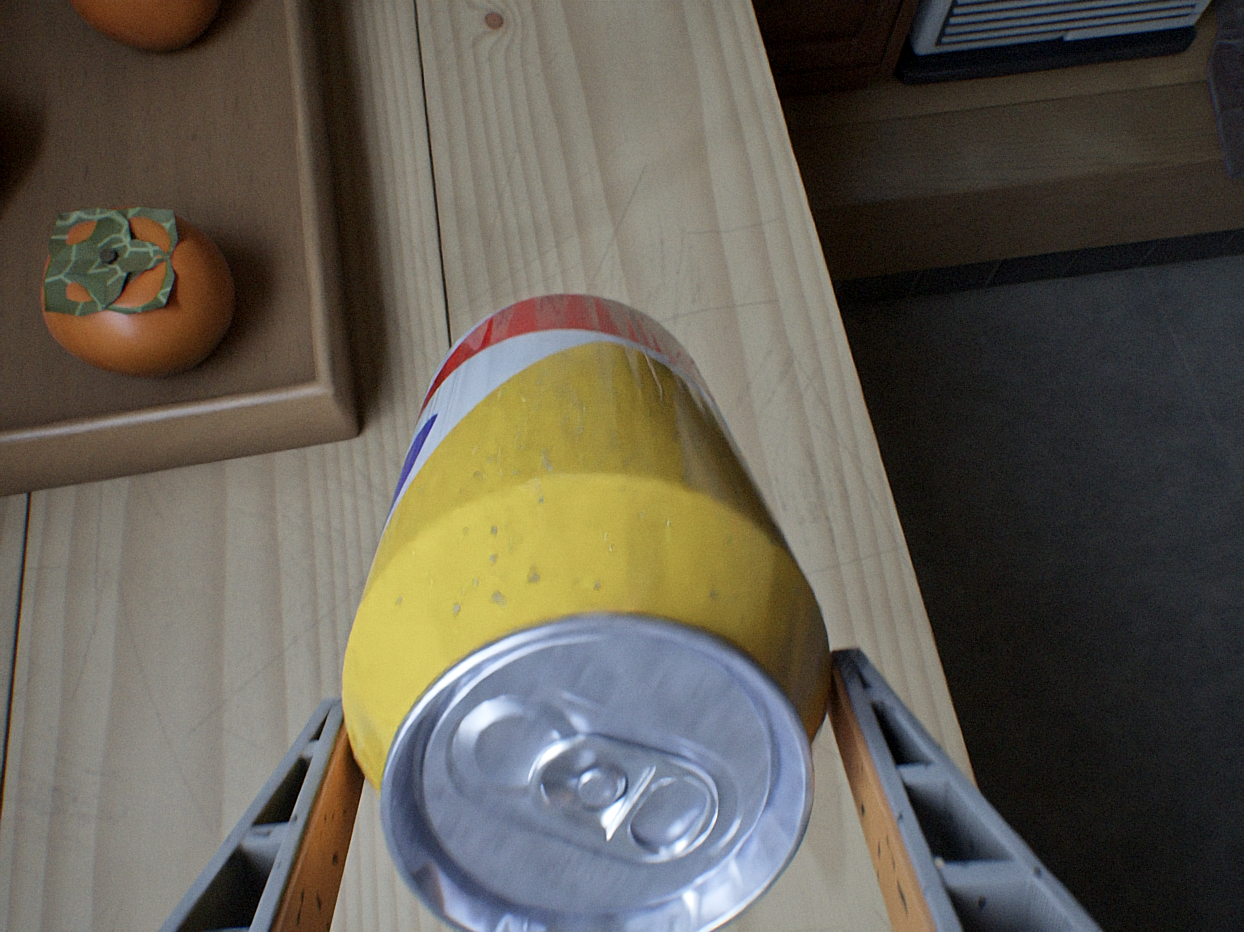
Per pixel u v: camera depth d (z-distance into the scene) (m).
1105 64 1.250
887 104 1.221
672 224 0.474
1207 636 1.232
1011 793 1.154
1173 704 1.198
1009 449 1.332
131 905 0.352
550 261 0.464
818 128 1.207
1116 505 1.301
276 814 0.124
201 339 0.402
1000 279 1.414
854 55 1.139
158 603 0.396
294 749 0.131
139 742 0.375
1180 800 1.154
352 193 0.479
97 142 0.479
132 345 0.386
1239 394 1.370
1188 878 1.121
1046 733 1.182
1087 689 1.204
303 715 0.379
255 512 0.412
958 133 1.204
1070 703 1.197
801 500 0.417
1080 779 1.162
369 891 0.355
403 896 0.354
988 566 1.265
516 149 0.491
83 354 0.392
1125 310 1.423
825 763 0.374
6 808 0.365
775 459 0.425
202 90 0.493
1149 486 1.313
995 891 0.103
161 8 0.468
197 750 0.374
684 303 0.456
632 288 0.459
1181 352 1.396
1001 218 1.235
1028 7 1.152
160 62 0.500
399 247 0.466
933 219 1.214
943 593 1.250
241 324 0.439
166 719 0.378
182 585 0.399
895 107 1.219
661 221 0.474
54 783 0.368
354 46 0.517
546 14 0.527
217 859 0.115
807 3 1.069
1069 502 1.302
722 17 0.528
